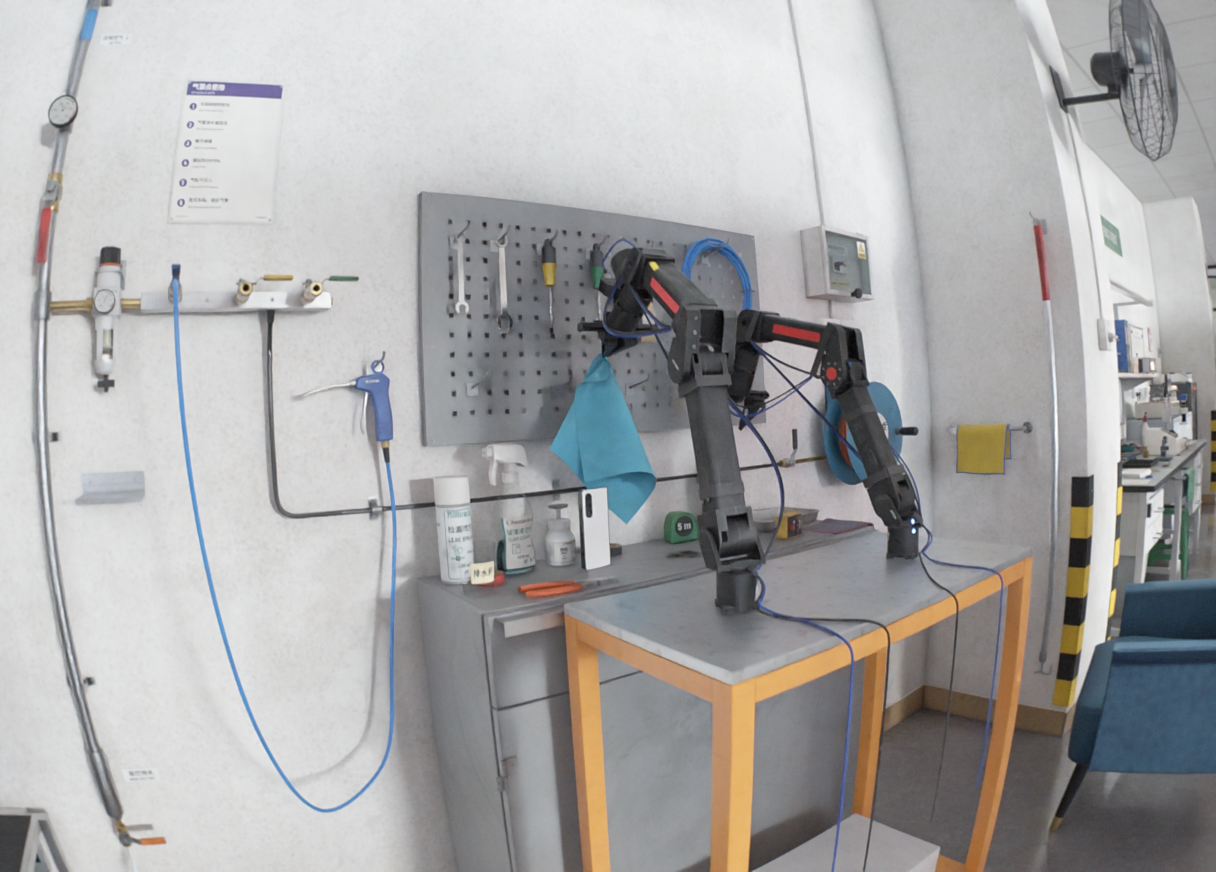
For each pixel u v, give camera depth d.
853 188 2.171
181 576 1.065
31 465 0.908
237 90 1.125
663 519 1.670
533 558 1.354
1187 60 2.549
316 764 1.176
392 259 1.318
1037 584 2.008
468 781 1.177
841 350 1.283
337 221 1.254
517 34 1.481
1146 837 1.146
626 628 0.940
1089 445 1.876
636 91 1.670
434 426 1.339
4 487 0.873
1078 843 1.253
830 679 1.516
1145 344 4.876
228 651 0.884
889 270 2.264
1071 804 1.445
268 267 1.178
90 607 0.956
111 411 1.005
